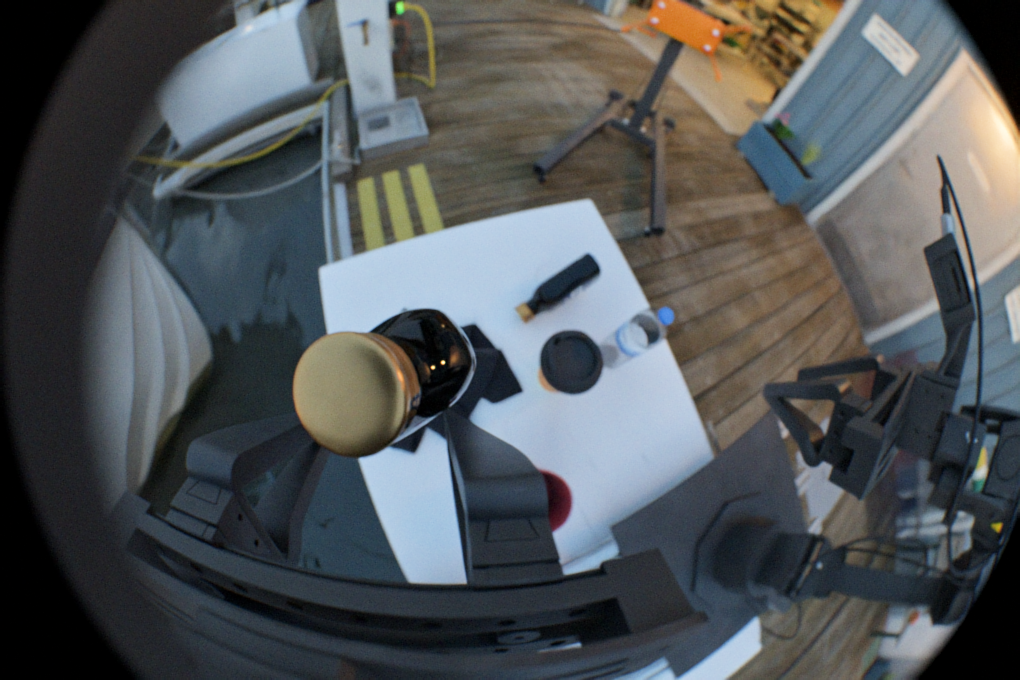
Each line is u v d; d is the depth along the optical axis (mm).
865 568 163
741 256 1497
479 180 1365
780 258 1577
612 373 507
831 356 1408
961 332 54
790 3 2890
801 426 149
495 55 1852
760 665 696
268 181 1880
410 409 79
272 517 77
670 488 453
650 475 457
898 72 563
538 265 554
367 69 1185
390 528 374
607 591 52
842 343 1472
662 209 1285
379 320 476
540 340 507
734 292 1394
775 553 302
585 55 2062
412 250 526
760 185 1823
